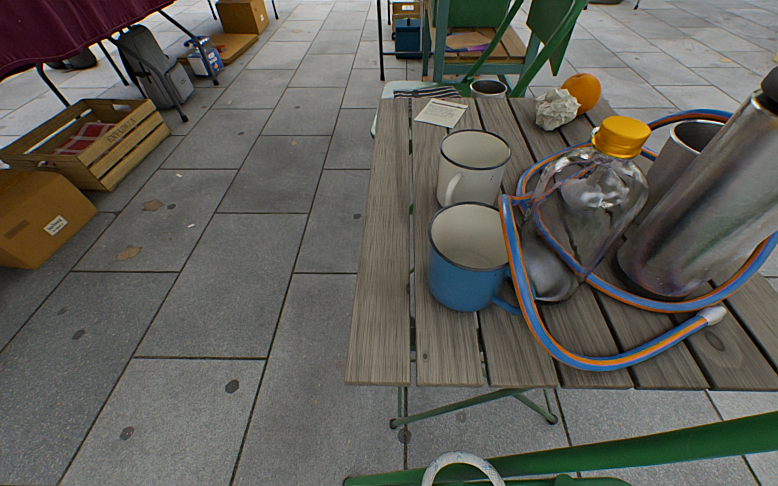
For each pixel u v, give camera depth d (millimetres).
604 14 3060
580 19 2962
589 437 759
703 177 245
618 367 276
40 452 752
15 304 1018
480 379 279
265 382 851
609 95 1934
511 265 255
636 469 717
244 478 715
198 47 1918
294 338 931
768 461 725
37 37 977
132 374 868
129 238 1201
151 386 847
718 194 237
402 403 813
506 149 382
